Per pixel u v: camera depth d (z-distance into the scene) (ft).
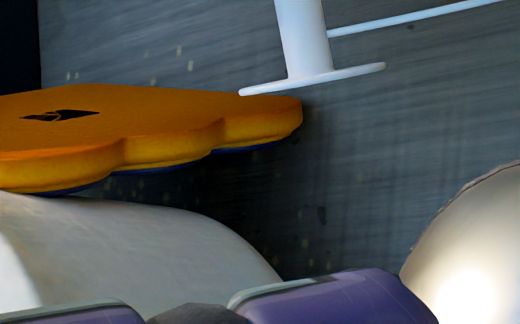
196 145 0.910
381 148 0.964
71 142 0.886
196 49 1.135
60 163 0.843
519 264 0.592
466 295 0.602
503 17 0.902
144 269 0.802
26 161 0.839
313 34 0.826
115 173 0.914
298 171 1.023
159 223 0.876
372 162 0.968
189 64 1.139
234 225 1.067
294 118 0.980
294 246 1.014
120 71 1.209
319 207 1.001
